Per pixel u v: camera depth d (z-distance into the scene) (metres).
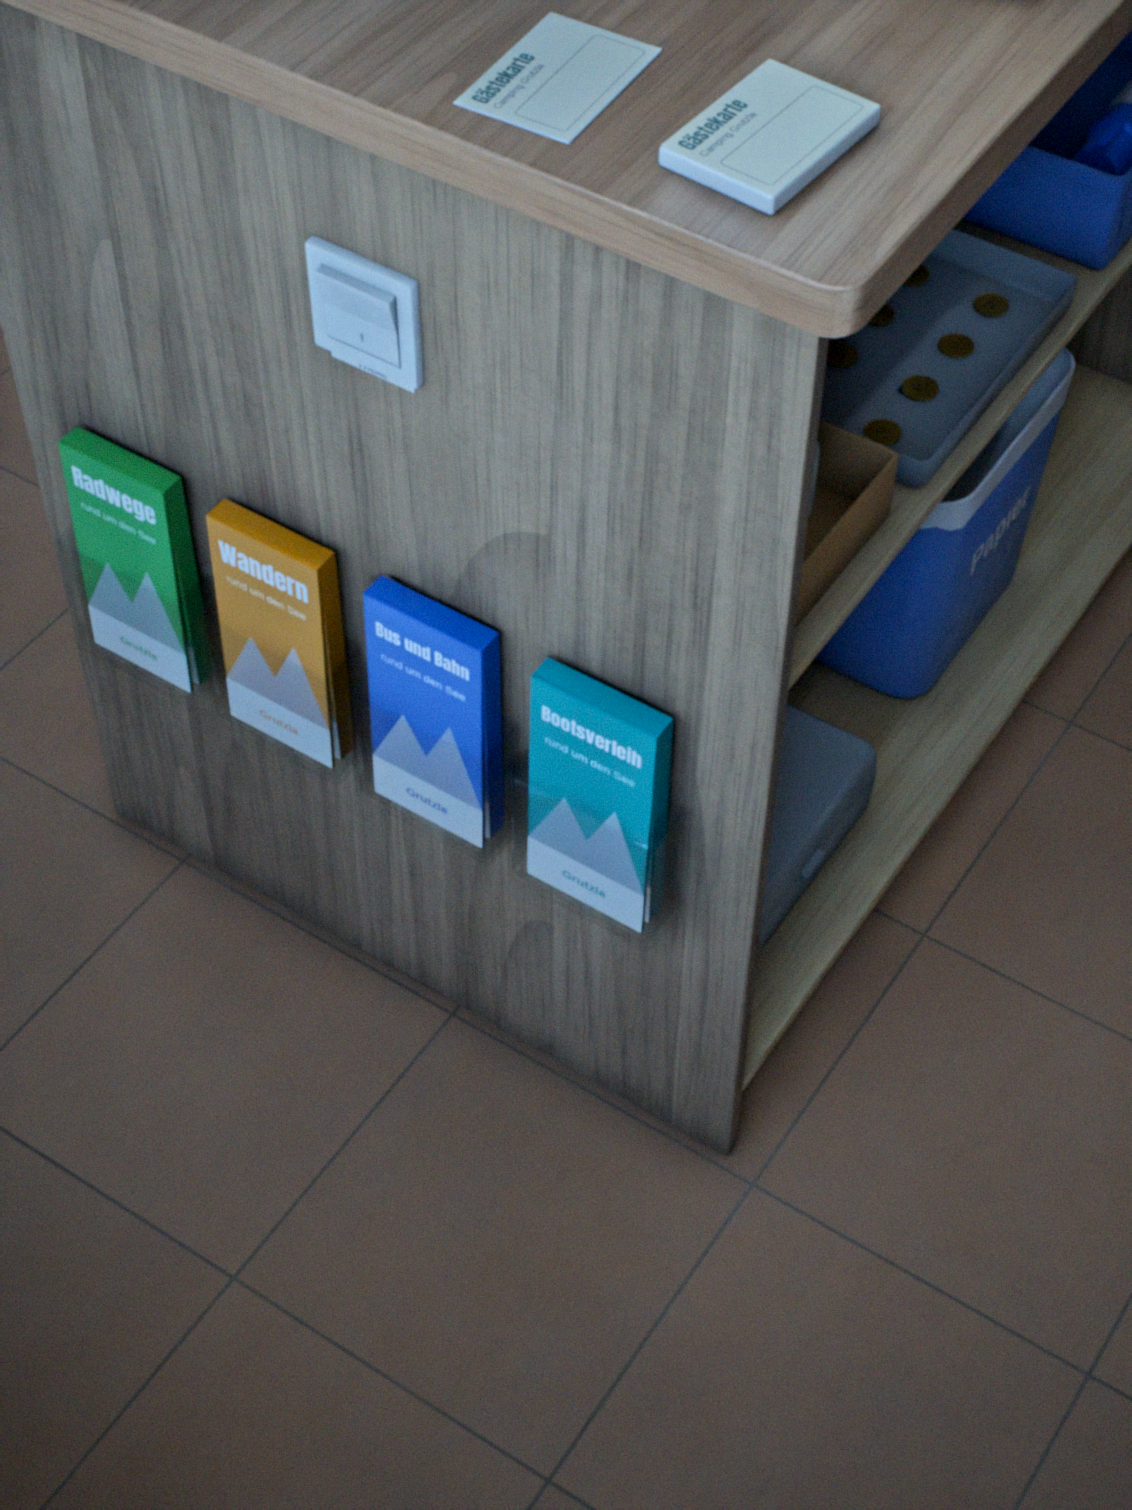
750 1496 1.695
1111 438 2.309
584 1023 1.869
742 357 1.266
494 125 1.246
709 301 1.252
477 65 1.283
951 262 1.844
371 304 1.398
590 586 1.481
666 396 1.322
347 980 1.993
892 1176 1.869
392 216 1.355
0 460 2.422
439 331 1.399
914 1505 1.691
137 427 1.664
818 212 1.196
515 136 1.239
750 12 1.318
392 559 1.589
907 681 2.056
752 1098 1.917
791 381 1.257
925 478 1.668
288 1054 1.944
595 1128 1.898
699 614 1.436
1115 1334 1.780
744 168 1.201
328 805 1.874
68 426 1.717
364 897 1.944
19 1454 1.714
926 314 1.802
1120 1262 1.820
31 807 2.117
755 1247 1.827
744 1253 1.824
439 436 1.468
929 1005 1.978
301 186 1.384
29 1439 1.722
